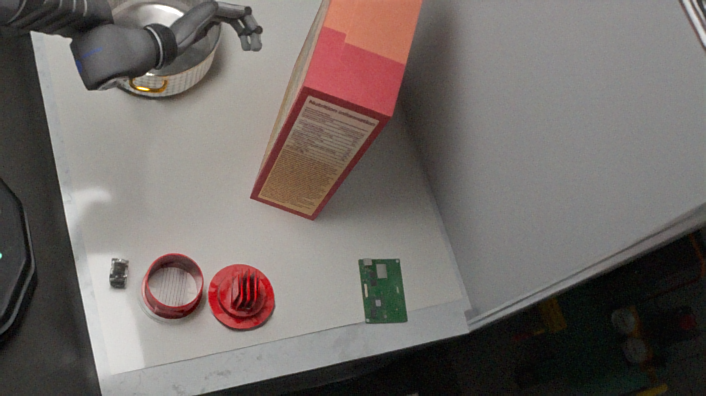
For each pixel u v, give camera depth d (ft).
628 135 2.901
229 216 4.479
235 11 3.560
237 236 4.445
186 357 4.208
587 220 3.261
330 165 3.811
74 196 4.448
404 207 4.590
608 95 2.968
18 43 7.674
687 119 2.577
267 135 4.660
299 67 4.103
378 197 4.596
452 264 4.514
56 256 7.029
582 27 3.030
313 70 3.261
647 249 2.839
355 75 3.270
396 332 4.357
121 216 4.425
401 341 4.343
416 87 4.580
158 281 4.325
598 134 3.078
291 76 4.689
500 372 6.150
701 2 2.365
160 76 4.339
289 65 4.825
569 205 3.368
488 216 4.074
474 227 4.241
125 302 4.273
